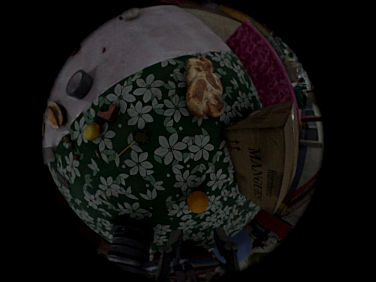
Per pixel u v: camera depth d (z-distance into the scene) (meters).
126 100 0.227
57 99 0.119
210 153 0.309
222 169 0.331
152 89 0.245
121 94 0.221
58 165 0.144
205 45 0.277
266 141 0.153
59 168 0.146
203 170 0.308
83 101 0.181
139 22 0.177
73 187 0.173
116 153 0.230
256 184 0.230
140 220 0.260
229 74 0.314
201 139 0.296
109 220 0.223
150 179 0.263
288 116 0.116
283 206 1.073
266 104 1.238
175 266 0.076
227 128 0.294
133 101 0.234
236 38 0.810
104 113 0.187
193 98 0.207
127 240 0.156
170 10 0.195
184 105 0.274
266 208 0.198
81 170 0.192
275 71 0.706
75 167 0.182
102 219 0.212
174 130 0.271
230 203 0.370
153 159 0.262
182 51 0.256
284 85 0.705
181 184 0.291
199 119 0.290
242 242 0.411
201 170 0.306
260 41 0.532
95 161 0.210
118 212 0.236
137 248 0.143
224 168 0.333
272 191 0.165
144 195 0.260
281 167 0.127
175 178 0.284
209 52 0.283
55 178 0.127
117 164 0.233
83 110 0.184
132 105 0.234
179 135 0.277
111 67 0.197
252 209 0.464
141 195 0.258
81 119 0.185
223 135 0.311
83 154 0.195
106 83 0.202
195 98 0.209
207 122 0.298
